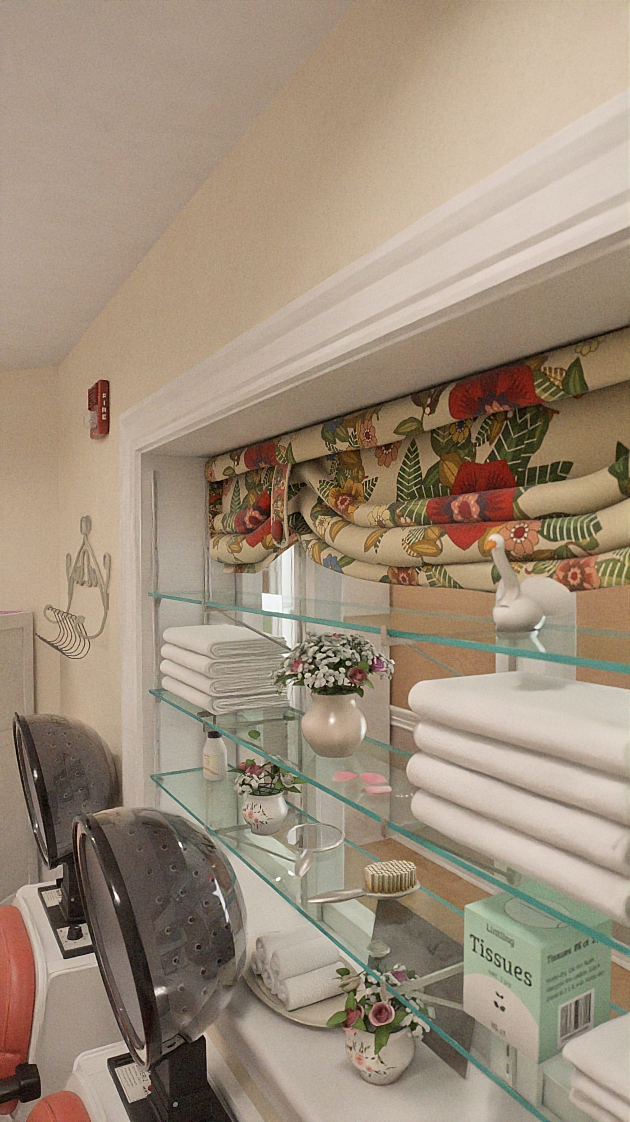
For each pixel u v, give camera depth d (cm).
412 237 75.3
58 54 97.7
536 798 69.3
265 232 111.8
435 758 82.9
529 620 74.1
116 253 167.1
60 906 188.9
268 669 148.9
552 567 85.0
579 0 58.4
